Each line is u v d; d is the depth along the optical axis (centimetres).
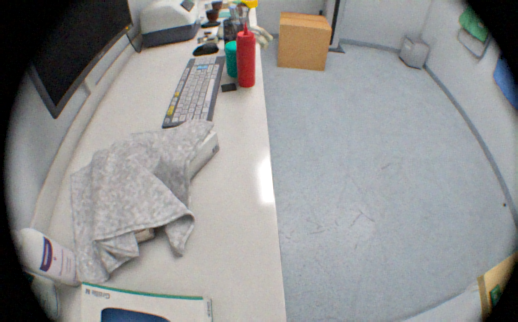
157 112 60.8
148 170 48.5
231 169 50.5
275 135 178.1
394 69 257.9
